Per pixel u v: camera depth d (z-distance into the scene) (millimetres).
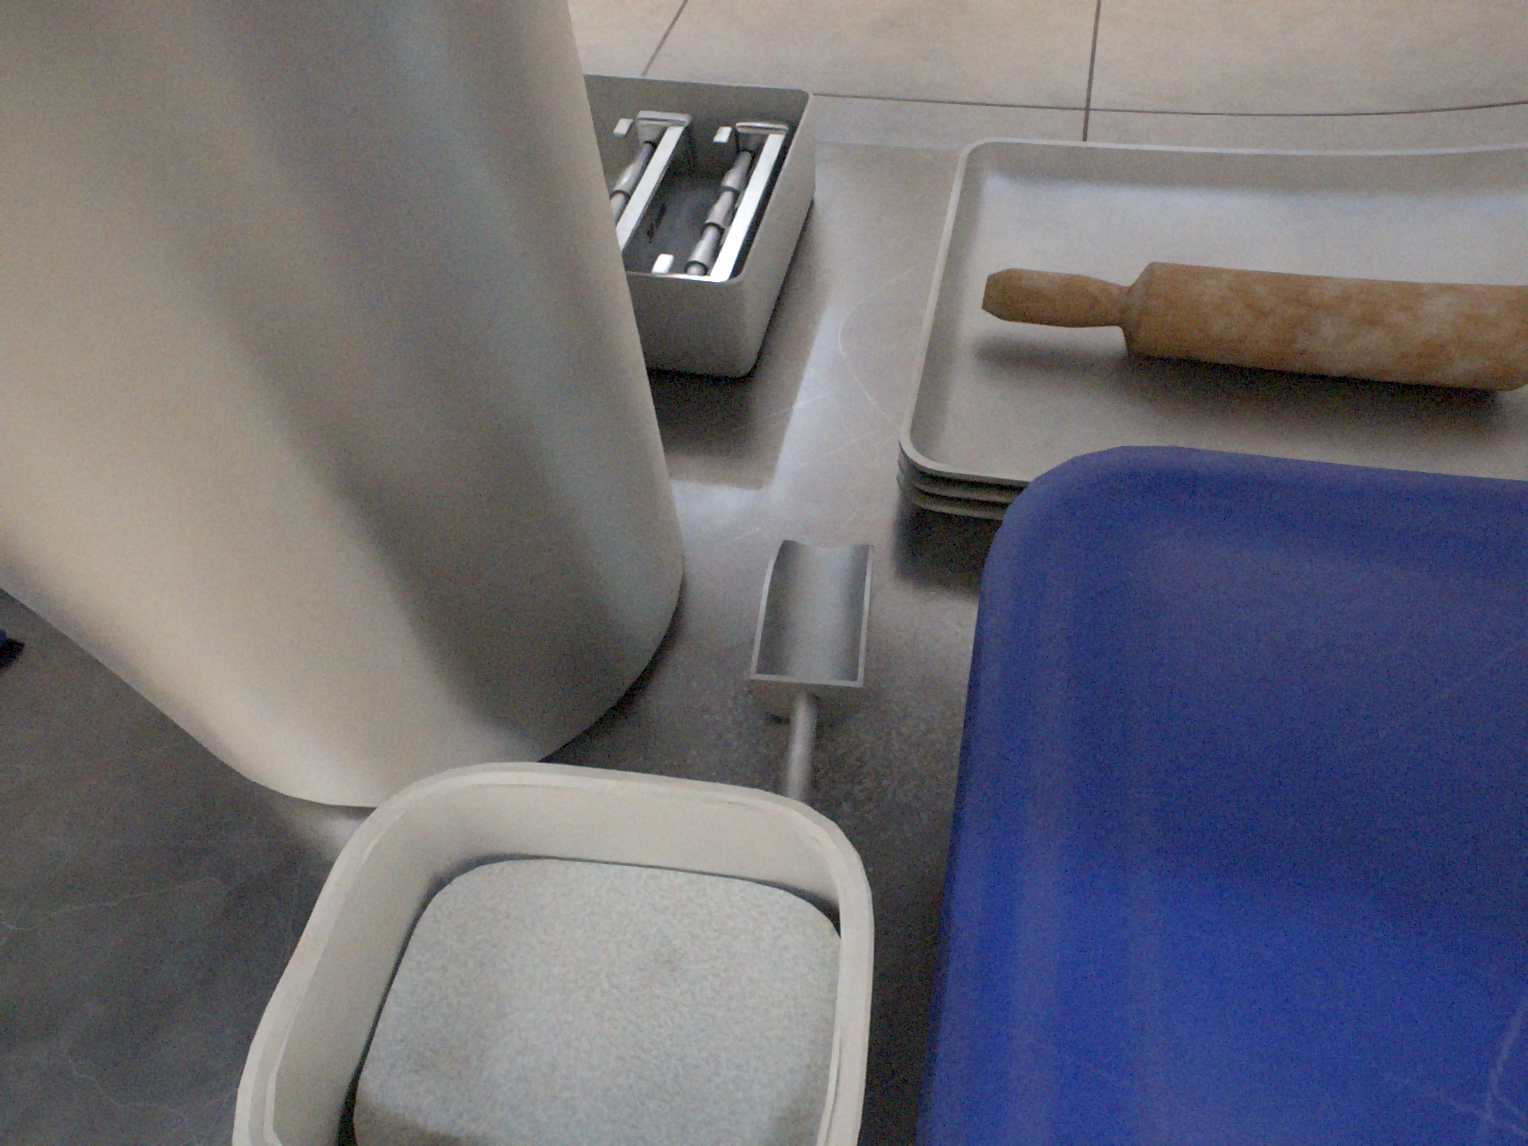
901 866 404
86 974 397
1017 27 1201
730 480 539
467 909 235
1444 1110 206
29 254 208
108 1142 364
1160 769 251
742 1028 218
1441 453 484
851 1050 177
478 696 377
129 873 420
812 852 206
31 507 264
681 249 663
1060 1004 219
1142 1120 206
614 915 232
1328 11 1162
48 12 185
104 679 479
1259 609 278
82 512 264
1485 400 504
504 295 278
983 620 292
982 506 486
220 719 365
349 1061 214
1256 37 1146
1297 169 608
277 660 326
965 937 227
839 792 424
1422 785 246
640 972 222
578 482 346
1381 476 304
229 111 204
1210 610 279
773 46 1206
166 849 425
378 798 416
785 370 591
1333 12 1159
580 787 211
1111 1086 210
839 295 631
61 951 404
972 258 596
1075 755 255
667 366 589
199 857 422
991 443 505
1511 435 489
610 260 338
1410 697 260
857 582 479
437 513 303
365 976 215
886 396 573
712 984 222
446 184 246
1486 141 991
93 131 196
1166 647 272
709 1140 204
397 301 251
